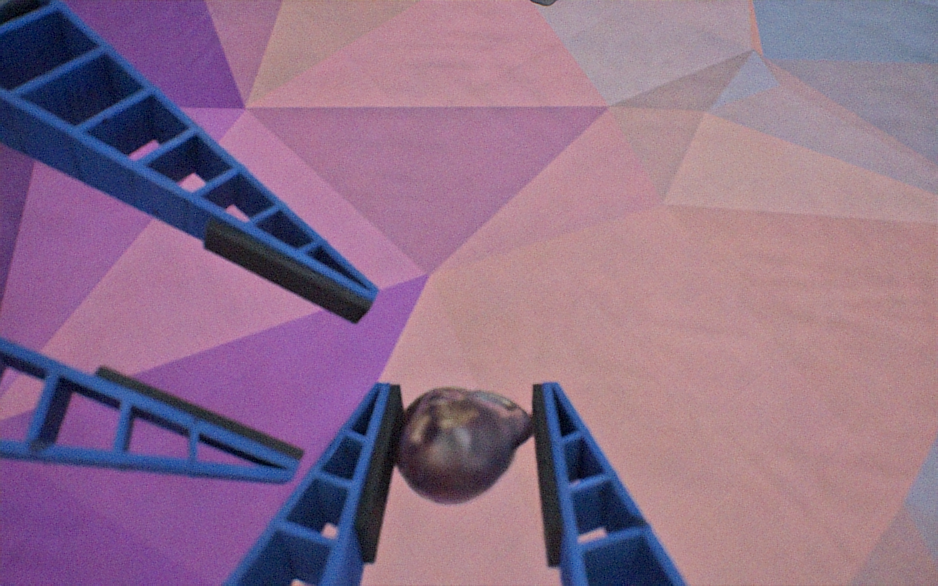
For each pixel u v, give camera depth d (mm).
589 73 339
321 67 353
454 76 343
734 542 201
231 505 215
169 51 368
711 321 248
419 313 256
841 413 224
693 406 228
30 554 209
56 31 89
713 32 354
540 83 336
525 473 217
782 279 258
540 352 244
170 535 211
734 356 239
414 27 370
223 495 218
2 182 312
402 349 247
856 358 236
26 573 206
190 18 387
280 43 368
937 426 220
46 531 213
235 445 76
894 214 274
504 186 294
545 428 88
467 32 365
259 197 94
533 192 291
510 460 80
